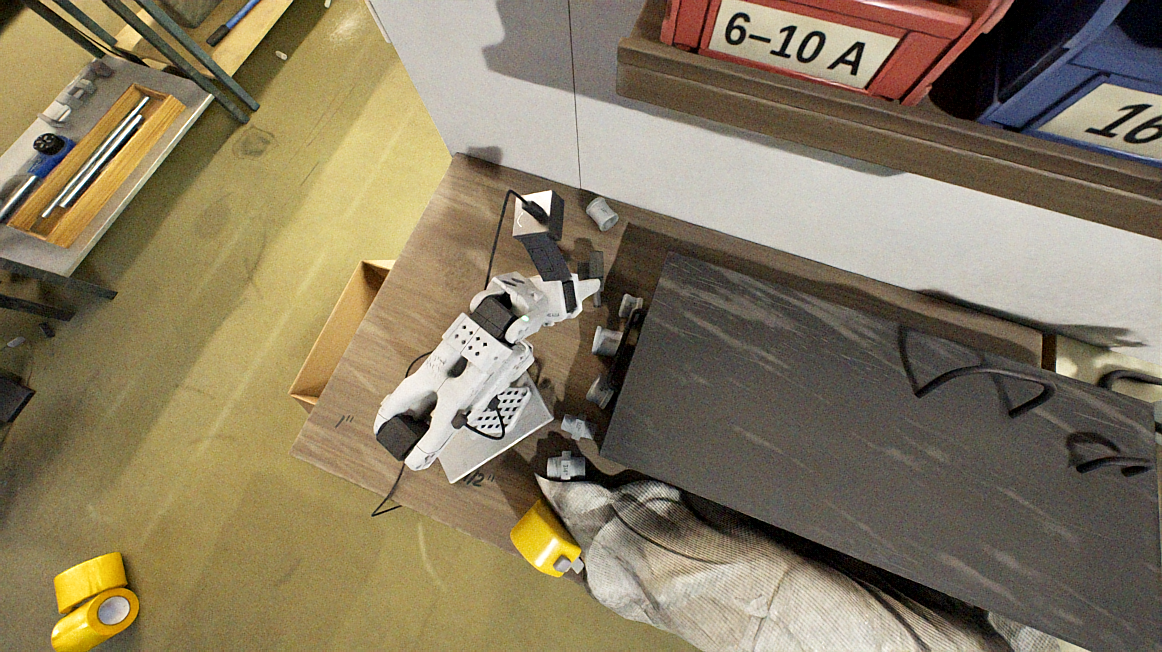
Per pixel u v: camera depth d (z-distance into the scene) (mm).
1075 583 351
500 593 1206
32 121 1833
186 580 1243
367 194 1656
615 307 526
